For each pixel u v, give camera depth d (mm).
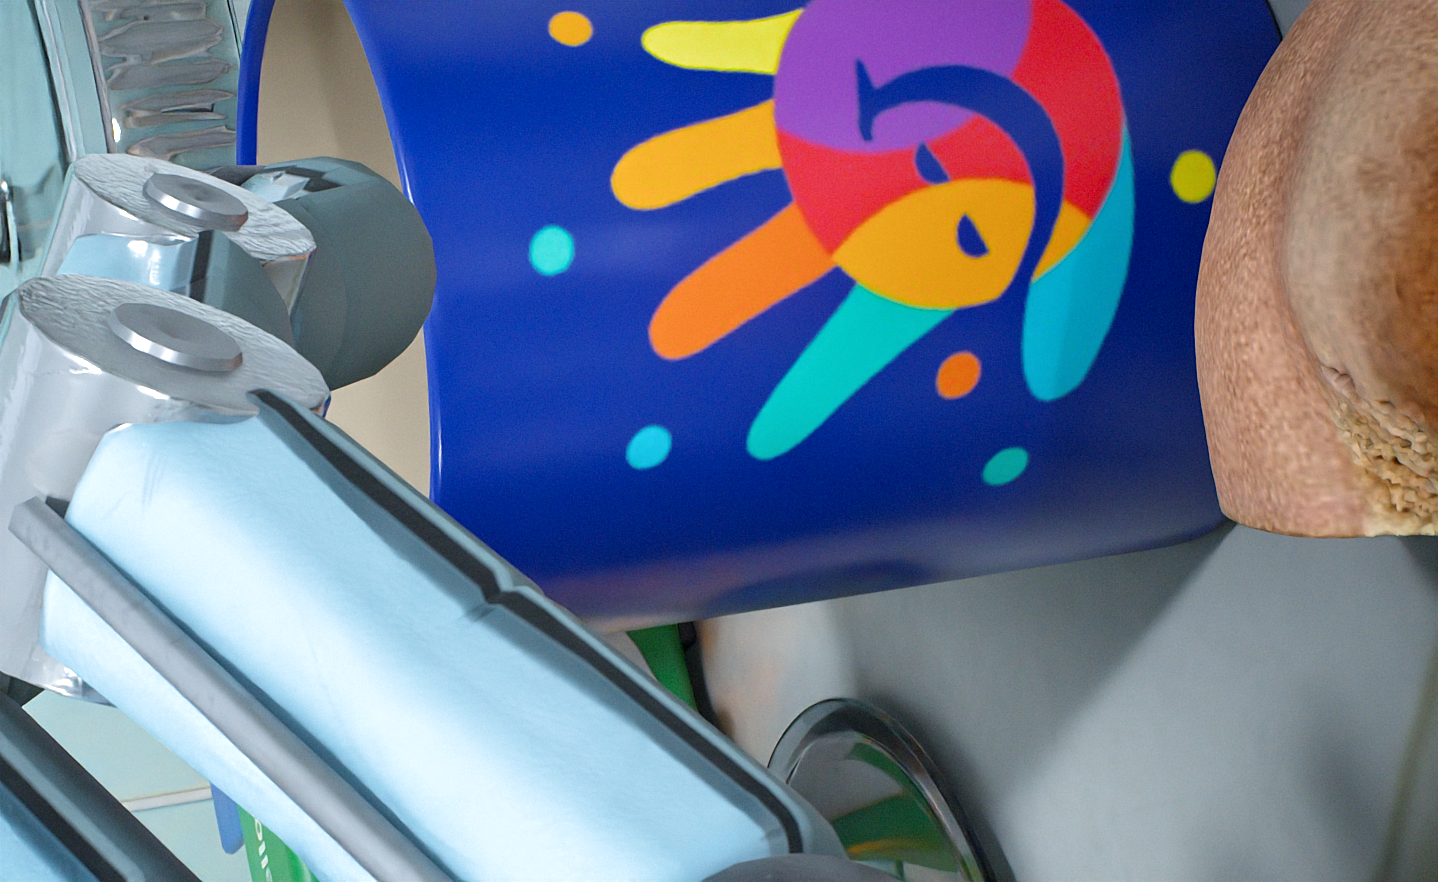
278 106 375
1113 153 330
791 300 321
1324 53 268
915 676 457
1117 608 395
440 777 120
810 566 344
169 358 139
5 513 139
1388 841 342
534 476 320
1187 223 332
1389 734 339
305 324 171
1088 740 408
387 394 389
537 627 125
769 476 329
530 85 317
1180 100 333
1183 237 332
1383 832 343
